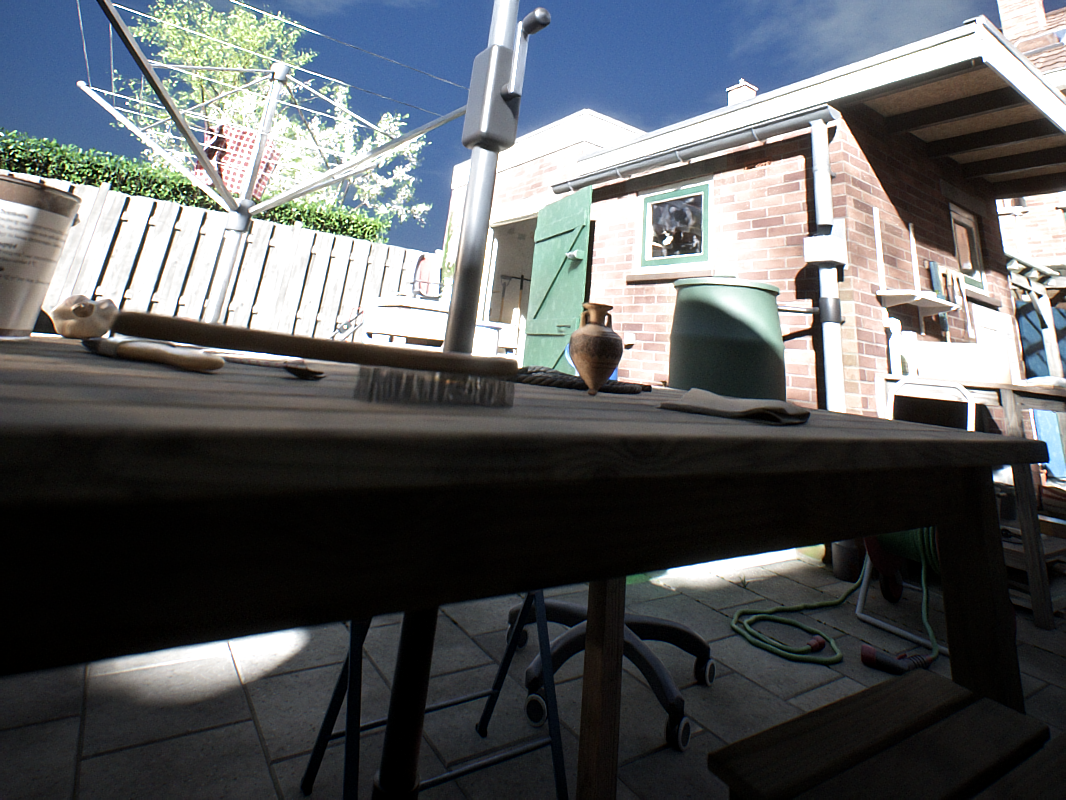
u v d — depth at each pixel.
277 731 1.170
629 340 3.971
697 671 1.513
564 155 5.337
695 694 1.462
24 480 0.191
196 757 1.077
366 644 1.536
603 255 4.508
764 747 0.497
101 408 0.242
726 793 1.127
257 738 1.143
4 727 1.103
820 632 1.870
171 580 0.256
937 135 3.709
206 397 0.315
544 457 0.307
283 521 0.286
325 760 1.104
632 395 0.792
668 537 0.424
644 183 4.341
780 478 0.512
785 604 2.111
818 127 3.108
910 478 0.640
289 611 0.279
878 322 2.961
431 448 0.273
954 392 2.561
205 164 1.959
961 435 0.663
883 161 3.391
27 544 0.233
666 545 0.422
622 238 4.381
